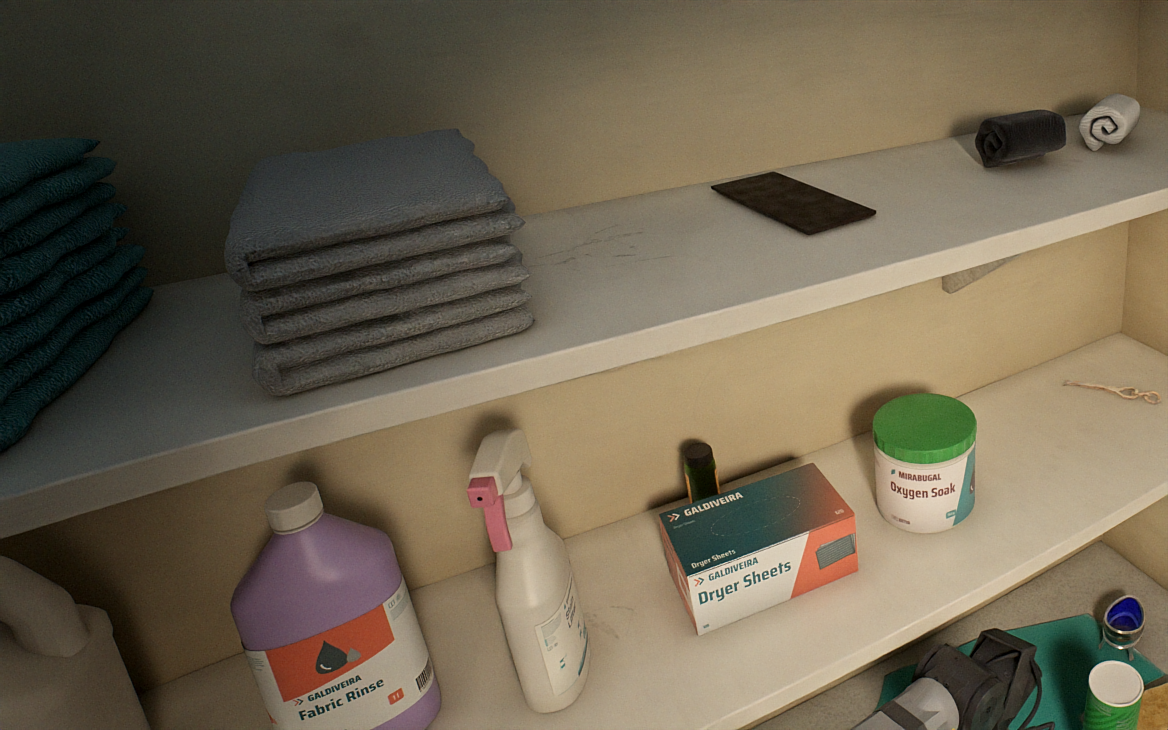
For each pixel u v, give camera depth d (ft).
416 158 1.741
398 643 1.806
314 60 1.942
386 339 1.419
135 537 1.916
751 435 2.987
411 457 2.291
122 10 1.690
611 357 1.594
